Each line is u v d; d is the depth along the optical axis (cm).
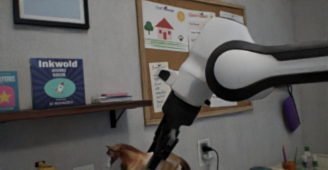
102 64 110.7
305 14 190.3
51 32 100.0
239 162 155.0
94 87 108.2
